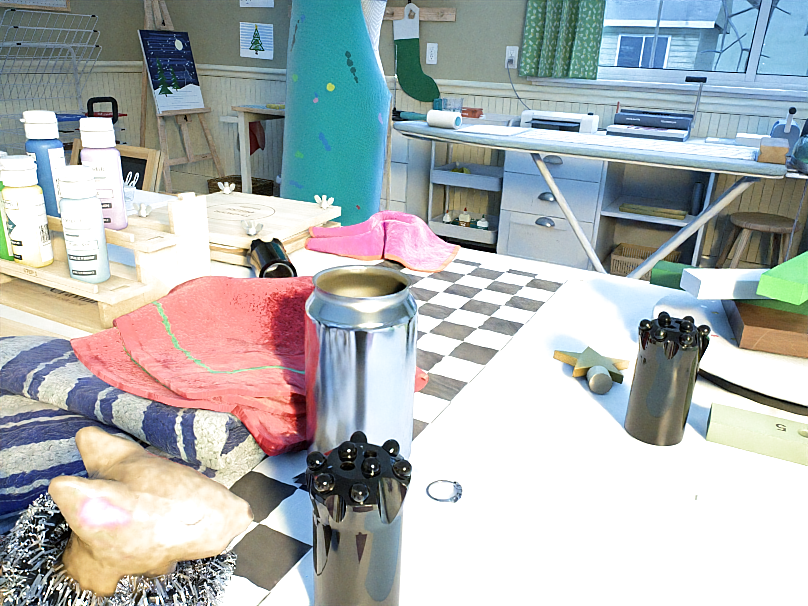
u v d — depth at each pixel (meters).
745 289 0.531
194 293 0.497
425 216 3.836
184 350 0.454
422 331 0.613
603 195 3.101
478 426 0.463
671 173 3.381
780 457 0.439
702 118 3.267
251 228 0.757
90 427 0.189
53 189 0.643
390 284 0.398
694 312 0.607
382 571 0.279
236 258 0.764
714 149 1.818
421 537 0.355
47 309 0.612
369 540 0.269
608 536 0.361
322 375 0.363
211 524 0.184
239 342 0.481
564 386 0.524
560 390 0.518
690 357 0.421
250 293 0.516
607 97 3.429
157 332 0.461
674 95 3.271
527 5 3.381
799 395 0.469
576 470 0.418
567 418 0.478
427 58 3.825
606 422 0.475
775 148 1.609
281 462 0.412
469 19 3.648
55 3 3.985
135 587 0.182
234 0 4.320
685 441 0.456
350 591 0.278
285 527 0.357
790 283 0.479
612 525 0.370
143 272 0.599
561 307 0.689
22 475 0.349
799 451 0.432
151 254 0.603
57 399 0.382
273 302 0.518
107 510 0.172
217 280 0.515
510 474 0.411
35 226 0.609
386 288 0.404
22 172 0.591
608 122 3.478
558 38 3.349
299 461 0.414
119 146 2.462
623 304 0.705
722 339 0.550
